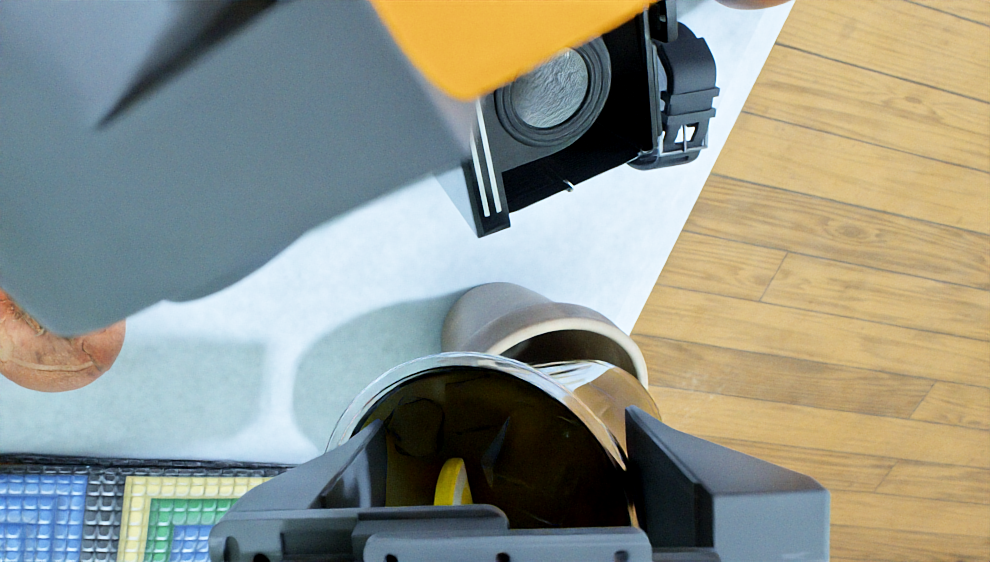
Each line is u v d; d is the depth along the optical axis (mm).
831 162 1212
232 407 526
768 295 1333
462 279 498
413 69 52
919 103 1181
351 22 50
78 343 406
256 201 62
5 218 69
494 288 485
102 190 64
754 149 1179
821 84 1139
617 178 477
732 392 1442
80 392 501
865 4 1085
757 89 1128
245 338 500
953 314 1424
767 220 1251
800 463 1578
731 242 1263
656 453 192
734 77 454
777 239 1274
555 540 142
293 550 167
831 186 1236
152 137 60
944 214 1299
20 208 68
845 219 1274
